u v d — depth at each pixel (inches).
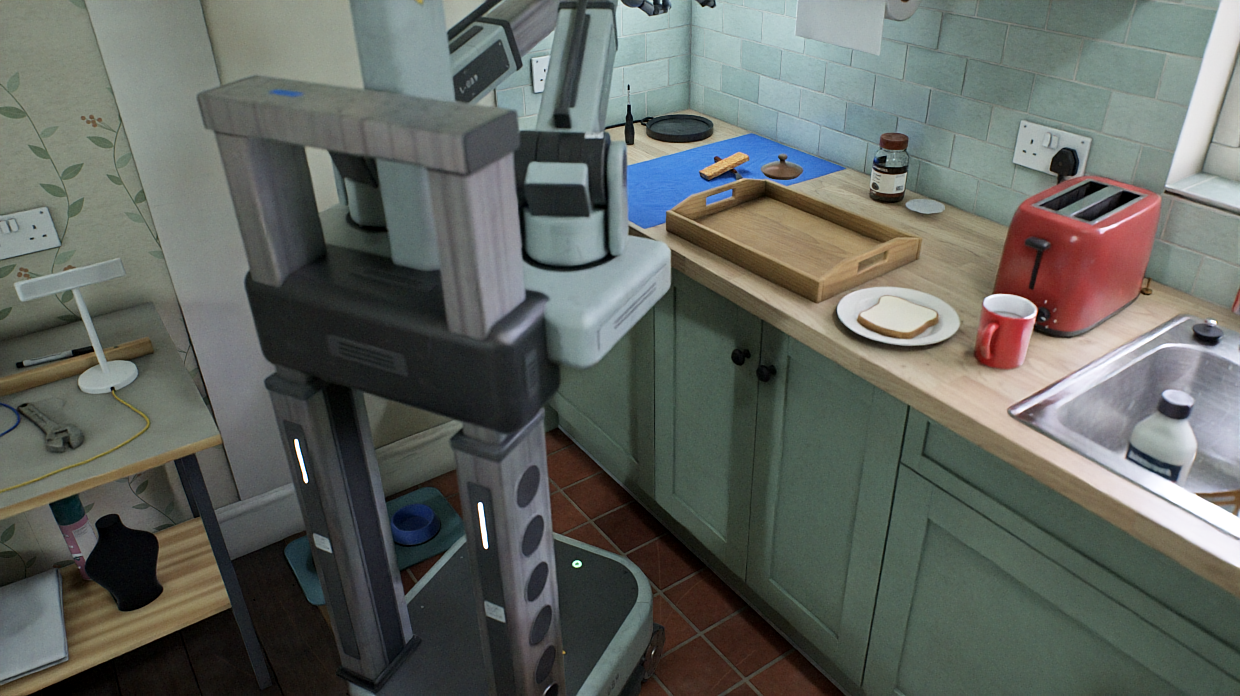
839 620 71.52
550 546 56.54
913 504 59.95
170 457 60.38
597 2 55.57
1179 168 62.53
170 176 75.32
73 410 64.41
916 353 57.49
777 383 68.17
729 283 66.63
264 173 48.01
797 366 66.07
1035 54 67.23
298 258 51.50
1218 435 57.53
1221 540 42.70
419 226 49.77
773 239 71.87
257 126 45.34
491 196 43.04
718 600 87.45
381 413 97.29
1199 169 64.40
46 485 57.28
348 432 58.08
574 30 52.92
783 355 66.52
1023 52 67.97
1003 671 58.27
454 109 43.03
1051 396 52.95
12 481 57.70
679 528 93.93
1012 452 49.84
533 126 92.90
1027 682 56.82
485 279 44.13
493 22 60.49
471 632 71.47
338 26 78.19
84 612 76.55
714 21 95.45
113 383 66.44
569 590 75.06
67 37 67.48
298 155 49.84
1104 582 49.37
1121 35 61.74
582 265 52.16
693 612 86.22
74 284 63.40
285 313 51.43
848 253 69.40
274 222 49.35
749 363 70.35
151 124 72.90
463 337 45.90
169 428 62.30
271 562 93.06
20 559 81.69
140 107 71.95
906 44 76.46
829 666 78.76
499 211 43.93
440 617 72.86
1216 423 57.45
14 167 68.99
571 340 47.76
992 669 59.04
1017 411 51.65
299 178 50.27
